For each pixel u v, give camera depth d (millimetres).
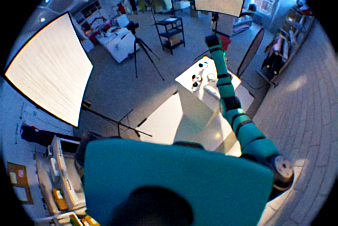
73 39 299
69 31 229
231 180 78
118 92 1974
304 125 218
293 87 481
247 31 2162
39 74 128
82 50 437
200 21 2614
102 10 5041
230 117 324
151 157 100
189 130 1475
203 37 2173
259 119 1038
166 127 1548
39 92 149
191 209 74
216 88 724
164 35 1642
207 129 1433
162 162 97
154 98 1751
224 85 361
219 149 1311
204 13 2905
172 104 1653
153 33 2656
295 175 140
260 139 180
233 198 70
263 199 58
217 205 72
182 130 1493
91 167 107
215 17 870
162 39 2395
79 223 369
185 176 89
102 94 2080
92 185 98
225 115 368
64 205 418
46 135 767
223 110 371
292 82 525
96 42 3938
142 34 2788
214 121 1450
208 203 74
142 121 1649
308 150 129
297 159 178
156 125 1586
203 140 1394
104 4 5362
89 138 185
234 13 595
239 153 903
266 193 60
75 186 1018
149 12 4204
